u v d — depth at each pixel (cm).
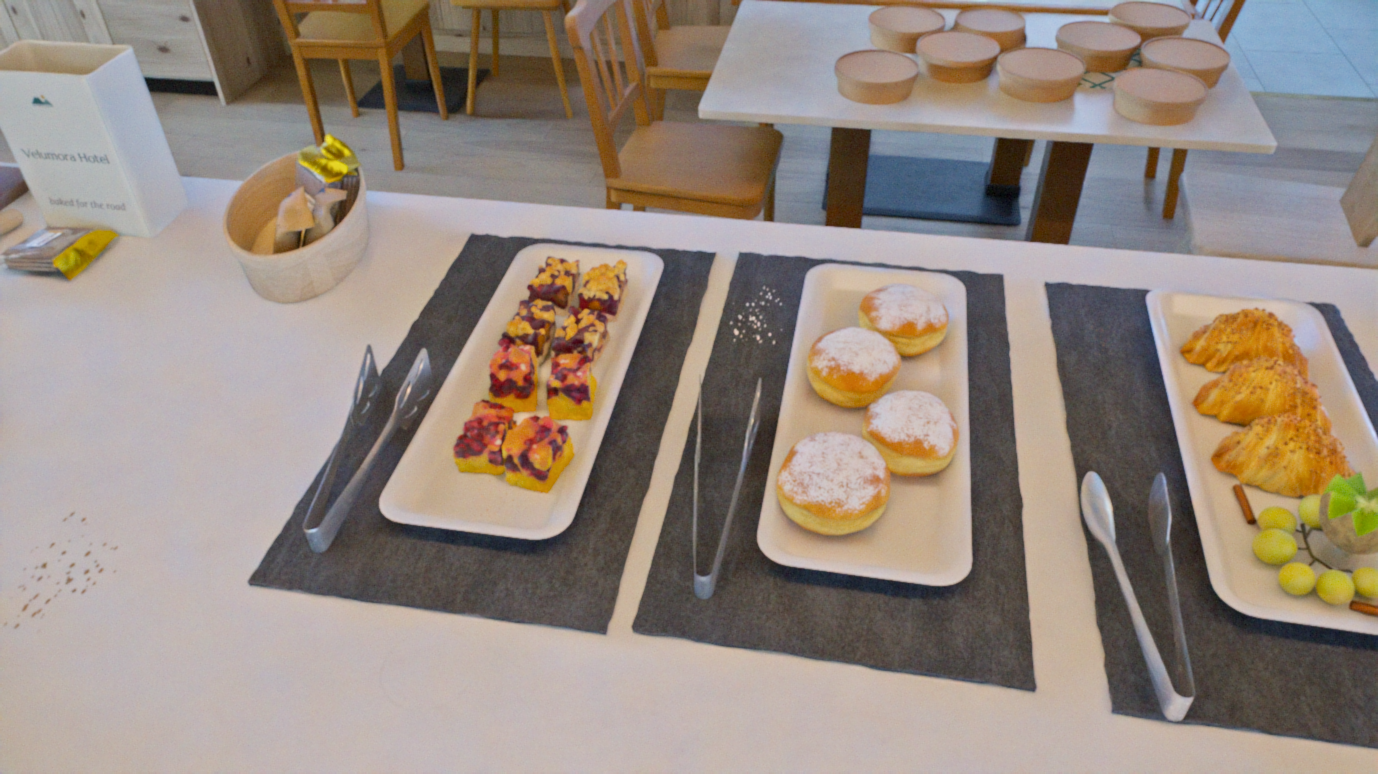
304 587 88.3
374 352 114.5
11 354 115.7
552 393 101.3
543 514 93.5
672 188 261.2
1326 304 116.3
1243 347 103.8
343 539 92.3
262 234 133.4
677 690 80.3
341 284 125.1
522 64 439.4
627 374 109.5
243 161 376.2
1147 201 339.9
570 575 88.5
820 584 87.2
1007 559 88.8
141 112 129.7
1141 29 244.5
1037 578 88.0
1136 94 216.3
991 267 124.8
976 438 100.6
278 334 117.5
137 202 131.0
